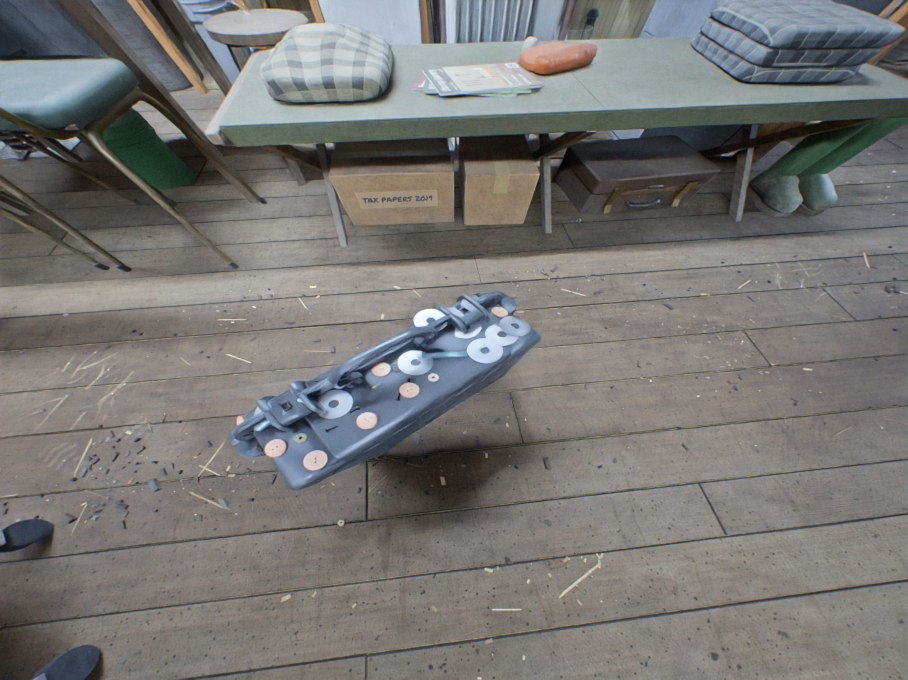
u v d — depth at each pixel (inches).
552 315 32.01
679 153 38.38
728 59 26.90
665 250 37.40
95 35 23.83
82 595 19.75
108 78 22.76
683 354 29.52
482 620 19.16
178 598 19.69
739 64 25.89
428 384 13.35
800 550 21.17
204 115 56.60
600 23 68.33
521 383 27.82
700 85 25.87
